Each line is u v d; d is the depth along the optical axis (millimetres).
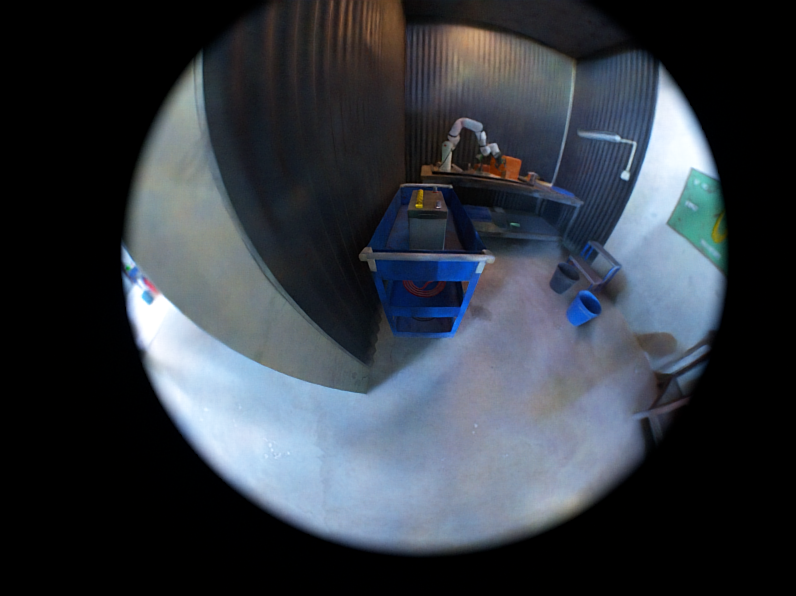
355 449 364
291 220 256
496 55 921
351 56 268
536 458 267
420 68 1134
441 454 380
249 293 163
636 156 540
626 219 841
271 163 176
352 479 225
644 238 637
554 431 358
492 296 1197
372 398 606
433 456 373
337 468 255
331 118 325
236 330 123
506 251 1703
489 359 796
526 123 1492
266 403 399
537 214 2286
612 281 1032
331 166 381
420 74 1191
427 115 1558
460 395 637
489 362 781
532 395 571
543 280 1324
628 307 771
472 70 1116
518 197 2246
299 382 582
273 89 113
